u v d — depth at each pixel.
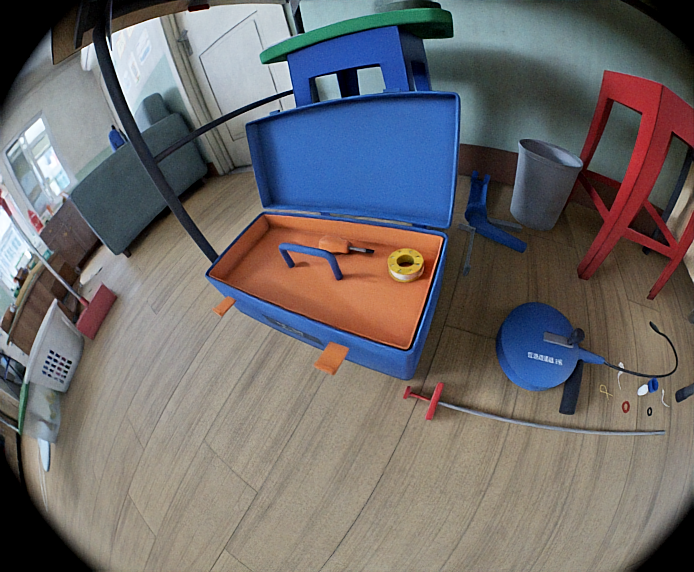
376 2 0.307
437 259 0.298
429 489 0.212
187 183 1.108
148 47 0.440
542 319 0.285
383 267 0.355
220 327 0.450
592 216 0.471
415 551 0.146
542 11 0.150
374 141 0.312
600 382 0.226
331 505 0.213
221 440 0.286
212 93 0.811
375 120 0.290
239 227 0.714
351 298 0.328
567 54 0.212
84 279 1.060
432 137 0.273
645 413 0.140
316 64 0.298
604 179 0.352
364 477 0.239
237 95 0.799
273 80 0.698
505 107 0.440
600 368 0.241
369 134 0.308
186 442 0.279
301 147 0.367
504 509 0.161
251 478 0.242
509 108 0.436
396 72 0.276
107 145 1.304
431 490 0.210
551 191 0.373
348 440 0.279
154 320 0.506
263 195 0.457
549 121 0.396
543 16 0.161
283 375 0.361
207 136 1.009
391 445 0.265
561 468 0.169
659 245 0.190
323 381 0.345
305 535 0.177
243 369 0.377
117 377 0.384
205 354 0.409
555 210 0.407
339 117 0.307
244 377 0.366
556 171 0.332
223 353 0.405
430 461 0.240
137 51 0.443
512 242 0.433
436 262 0.295
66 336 0.388
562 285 0.365
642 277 0.303
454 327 0.366
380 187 0.357
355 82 0.486
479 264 0.440
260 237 0.473
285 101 0.773
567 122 0.363
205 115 0.927
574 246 0.418
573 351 0.239
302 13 0.371
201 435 0.291
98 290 0.551
